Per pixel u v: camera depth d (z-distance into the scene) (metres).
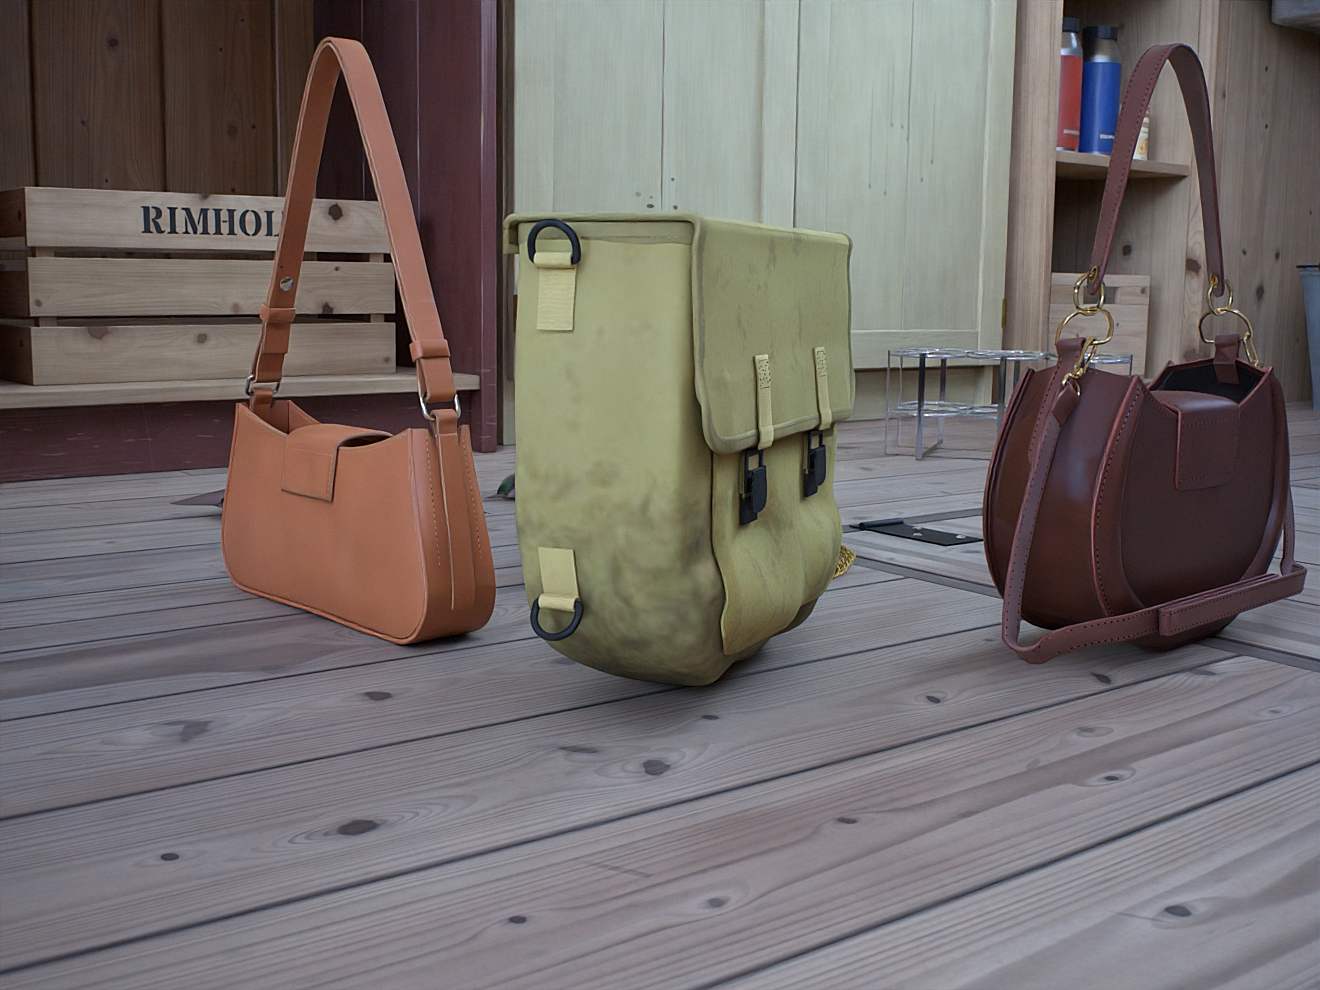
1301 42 2.794
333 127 2.138
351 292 1.820
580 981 0.459
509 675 0.816
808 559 0.817
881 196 2.286
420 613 0.857
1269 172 2.781
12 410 1.531
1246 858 0.563
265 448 0.982
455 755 0.677
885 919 0.507
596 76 1.937
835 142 2.212
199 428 1.658
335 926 0.495
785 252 0.774
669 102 2.014
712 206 2.085
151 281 1.658
